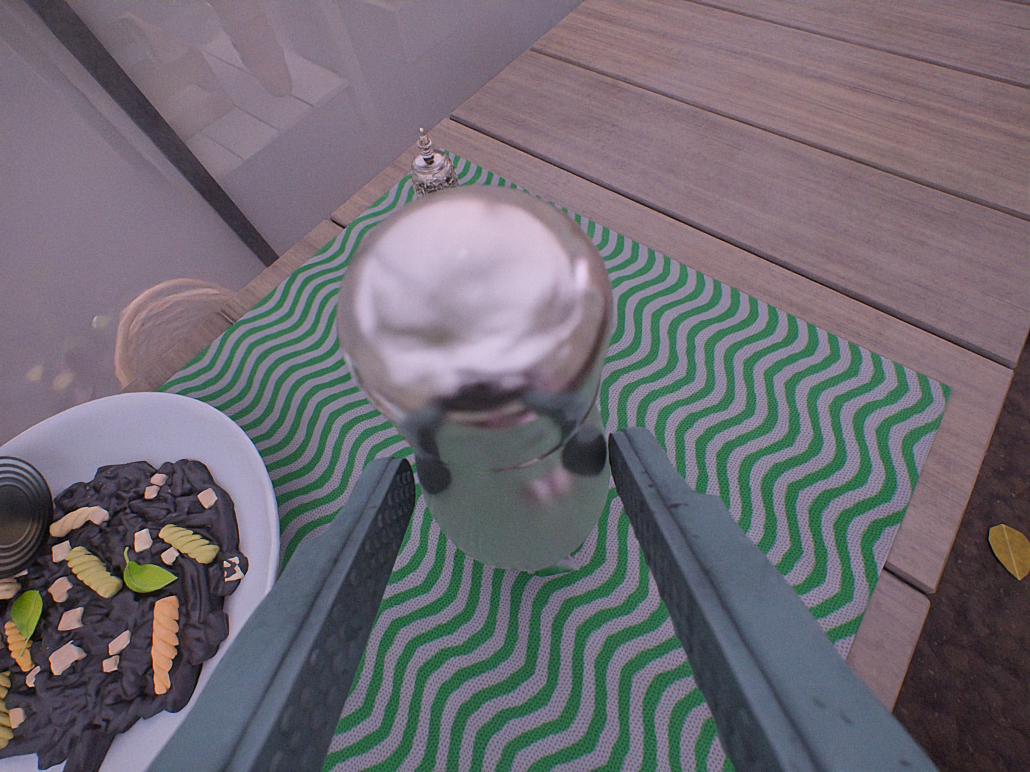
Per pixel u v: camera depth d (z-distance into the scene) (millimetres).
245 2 396
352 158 570
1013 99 412
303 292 381
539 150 438
